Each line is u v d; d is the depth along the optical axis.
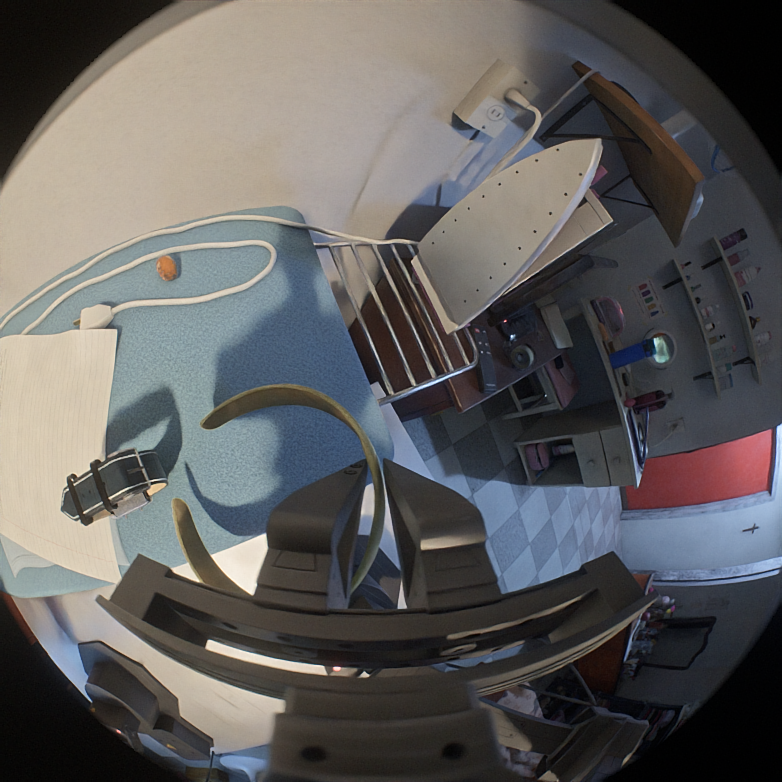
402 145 0.272
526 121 0.242
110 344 0.132
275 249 0.229
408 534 0.099
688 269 0.620
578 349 1.339
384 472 0.134
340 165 0.277
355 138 0.238
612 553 0.052
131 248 0.154
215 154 0.171
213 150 0.165
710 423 0.674
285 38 0.069
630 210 0.614
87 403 0.116
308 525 0.062
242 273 0.208
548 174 0.134
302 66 0.111
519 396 1.633
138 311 0.154
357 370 0.236
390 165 0.307
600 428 0.976
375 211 0.405
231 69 0.080
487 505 1.298
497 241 0.199
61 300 0.103
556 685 1.108
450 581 0.053
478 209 0.199
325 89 0.151
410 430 1.210
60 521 0.072
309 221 0.366
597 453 0.991
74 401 0.108
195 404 0.167
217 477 0.162
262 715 0.154
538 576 1.352
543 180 0.140
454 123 0.245
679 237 0.302
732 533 0.745
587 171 0.109
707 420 0.691
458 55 0.125
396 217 0.443
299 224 0.242
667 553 1.511
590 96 0.155
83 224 0.113
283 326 0.215
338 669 0.151
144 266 0.161
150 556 0.116
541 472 1.425
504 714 0.096
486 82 0.161
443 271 0.265
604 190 0.470
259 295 0.211
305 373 0.214
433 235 0.256
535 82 0.157
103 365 0.129
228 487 0.164
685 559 1.262
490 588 0.051
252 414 0.187
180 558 0.129
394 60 0.130
